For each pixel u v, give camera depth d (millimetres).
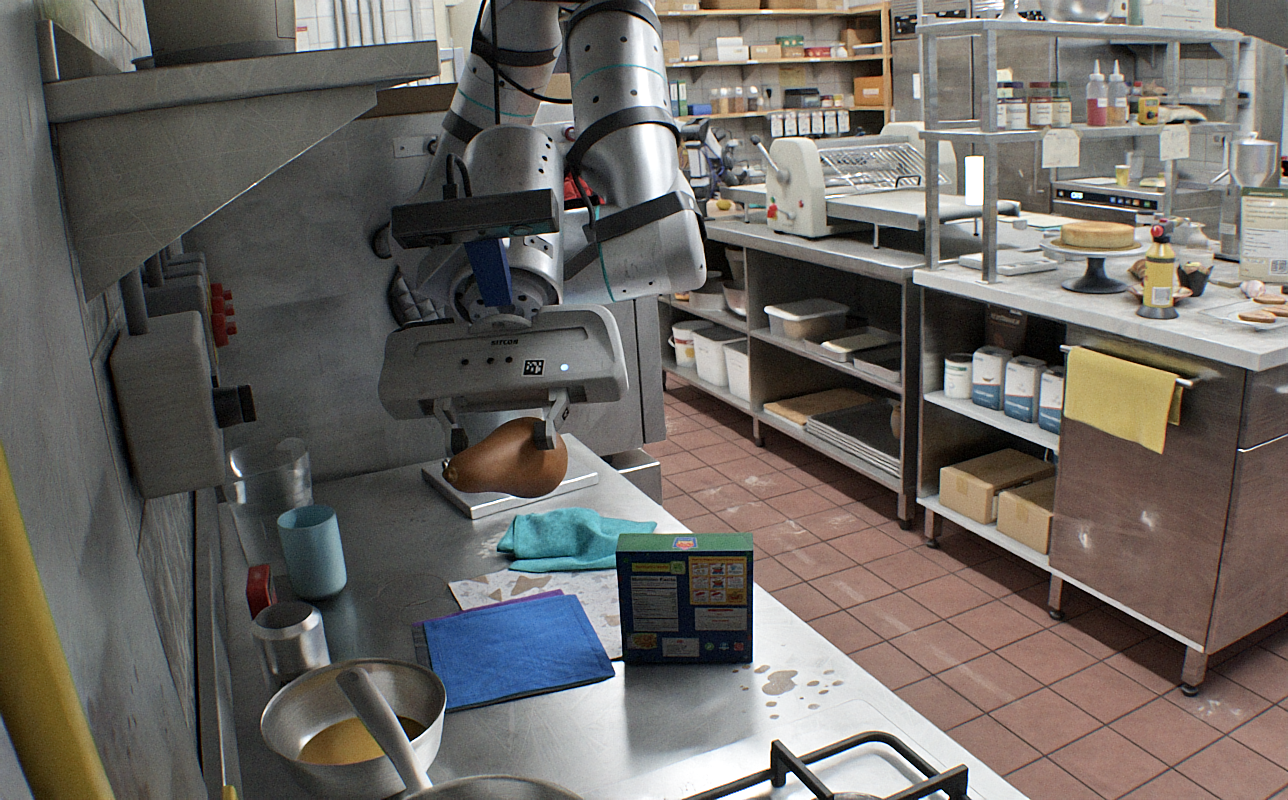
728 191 4061
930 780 698
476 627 1046
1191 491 2069
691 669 956
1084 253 2332
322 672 857
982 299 2588
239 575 1206
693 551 919
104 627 458
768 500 3521
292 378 1468
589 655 980
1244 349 1863
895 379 3111
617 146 960
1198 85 4549
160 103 575
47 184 511
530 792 622
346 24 5274
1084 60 4933
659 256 930
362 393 1519
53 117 549
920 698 2307
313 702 850
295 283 1435
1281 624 2408
